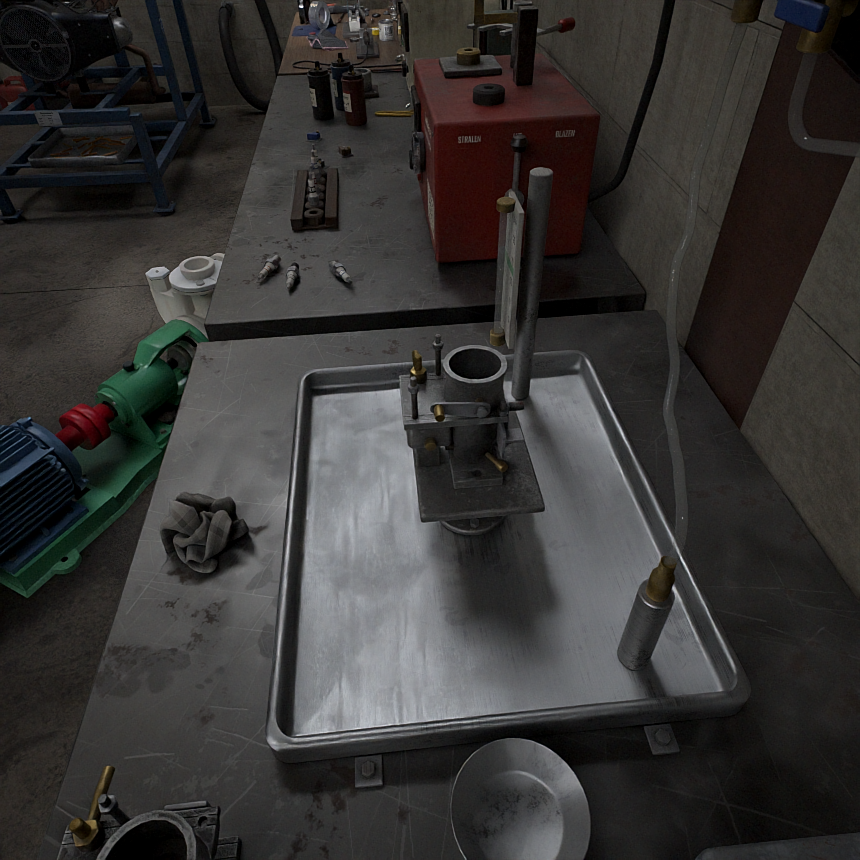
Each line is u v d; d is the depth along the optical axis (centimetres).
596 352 93.0
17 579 166.6
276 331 103.1
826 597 62.2
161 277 209.3
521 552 66.3
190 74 480.5
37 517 169.0
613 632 59.3
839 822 48.2
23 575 167.6
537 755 49.4
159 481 75.6
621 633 59.3
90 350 254.0
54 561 174.7
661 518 66.0
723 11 78.0
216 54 473.6
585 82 127.9
